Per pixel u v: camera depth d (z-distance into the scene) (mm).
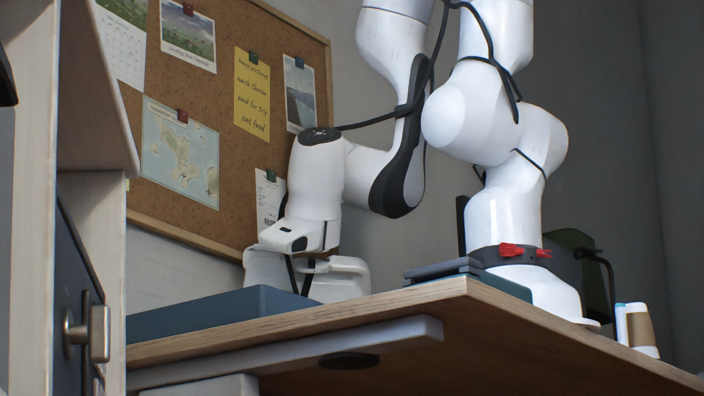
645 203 4466
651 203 4505
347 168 2599
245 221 2819
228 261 2777
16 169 1124
